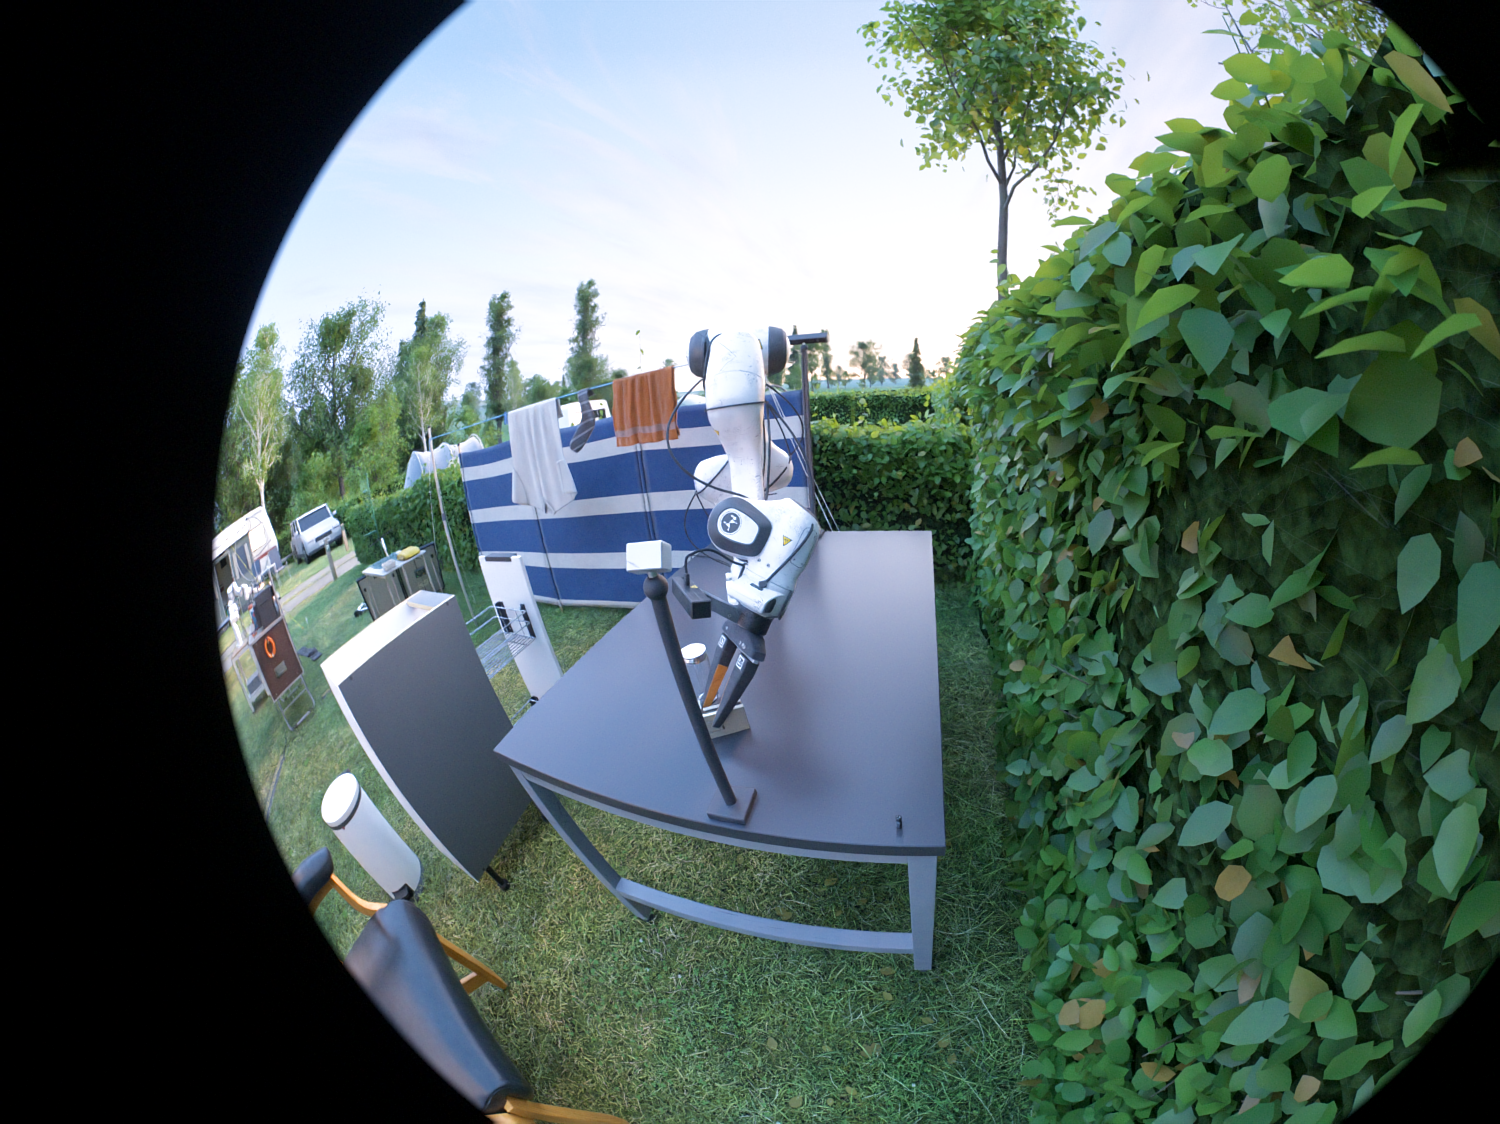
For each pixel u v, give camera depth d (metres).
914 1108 0.360
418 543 2.666
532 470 1.652
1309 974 0.095
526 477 1.678
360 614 1.745
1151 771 0.436
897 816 0.490
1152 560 0.462
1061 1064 0.311
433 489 2.520
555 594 2.306
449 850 0.465
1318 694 0.204
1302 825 0.153
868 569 1.302
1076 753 0.559
